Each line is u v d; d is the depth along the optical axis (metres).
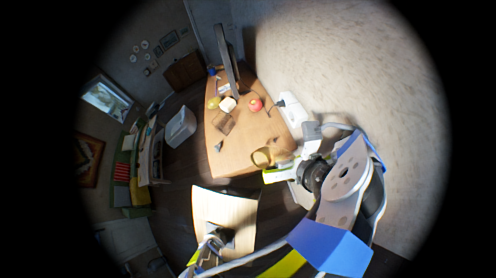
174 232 0.525
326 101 0.185
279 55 0.257
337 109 0.160
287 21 0.096
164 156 0.981
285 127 0.486
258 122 0.499
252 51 0.470
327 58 0.107
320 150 0.282
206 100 0.584
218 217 0.311
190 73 1.270
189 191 0.831
